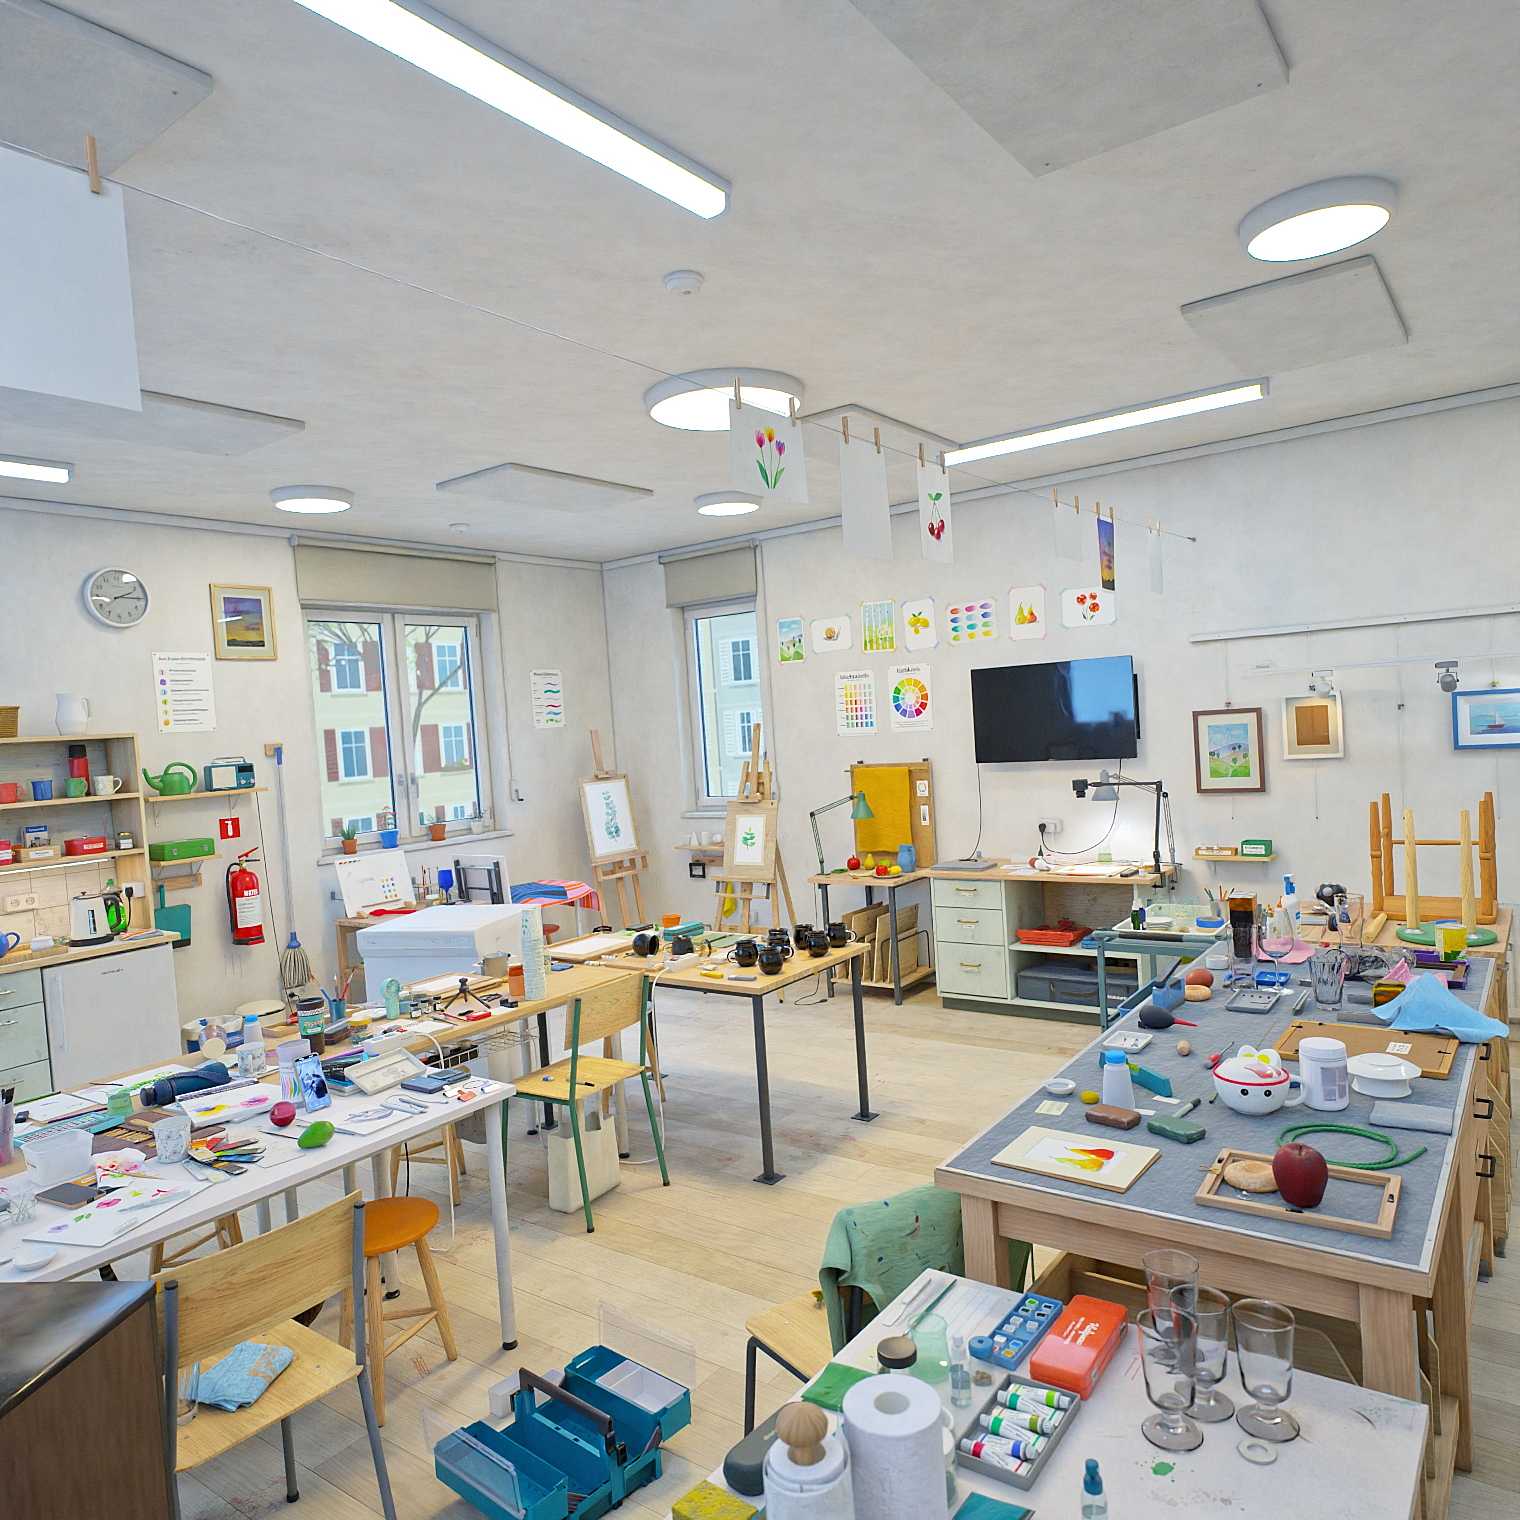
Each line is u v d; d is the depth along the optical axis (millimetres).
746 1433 2291
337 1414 2796
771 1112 4749
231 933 5891
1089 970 6200
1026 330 3744
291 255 2813
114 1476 1588
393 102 2175
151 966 5027
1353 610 5304
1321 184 2782
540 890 6923
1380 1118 1982
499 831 7439
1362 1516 1263
